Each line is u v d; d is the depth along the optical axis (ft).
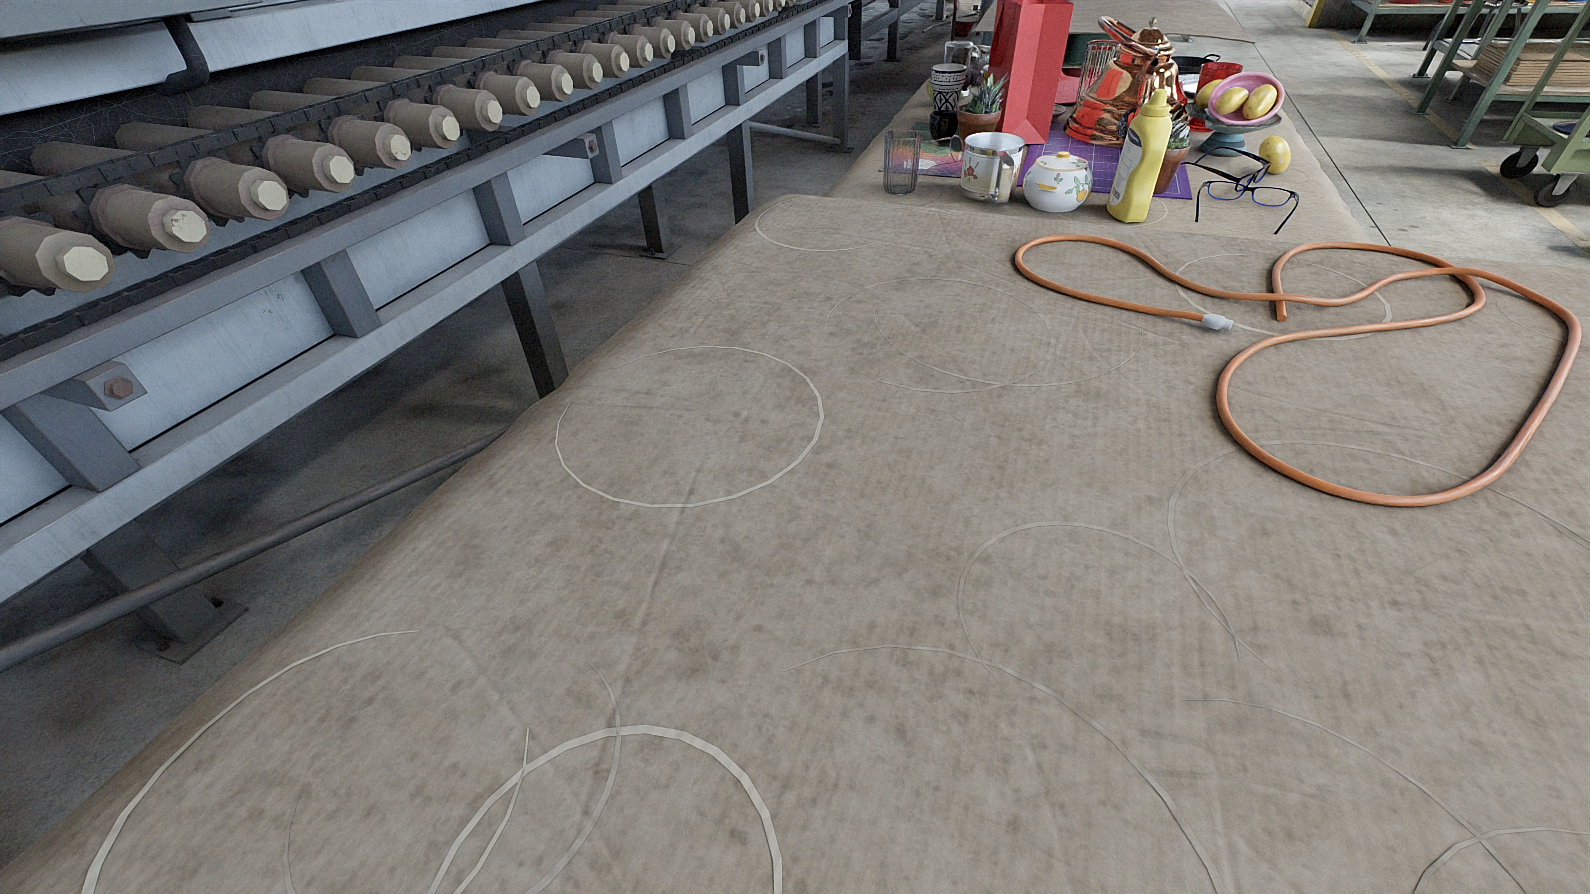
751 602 1.262
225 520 5.813
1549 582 1.253
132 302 2.596
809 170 12.396
